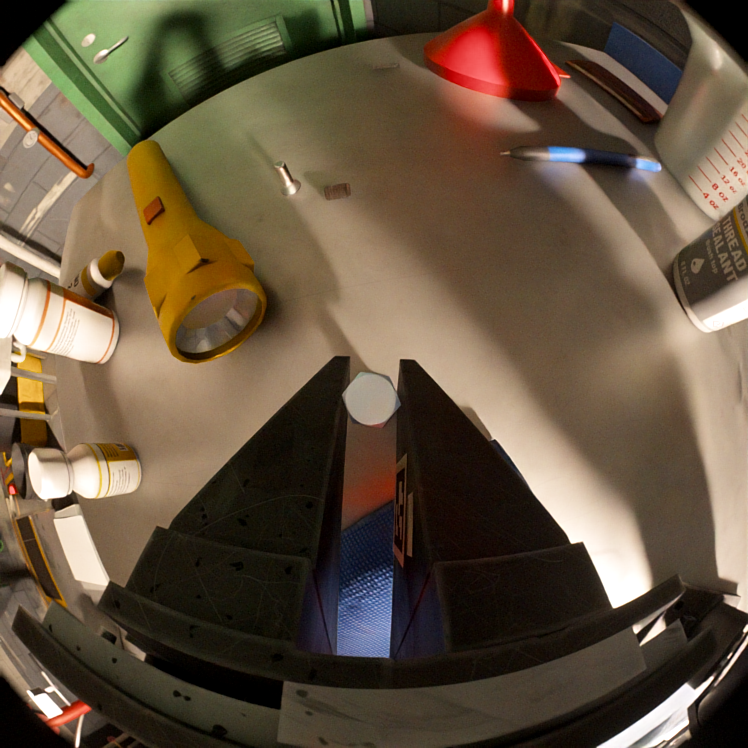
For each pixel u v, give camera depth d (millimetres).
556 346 123
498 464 61
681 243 123
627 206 129
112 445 119
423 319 130
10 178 328
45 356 1236
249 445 62
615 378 118
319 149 150
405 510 69
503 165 139
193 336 119
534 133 141
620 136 138
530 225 132
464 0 285
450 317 129
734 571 76
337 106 156
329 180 145
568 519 111
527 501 51
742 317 77
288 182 139
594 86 150
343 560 105
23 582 877
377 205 140
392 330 130
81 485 90
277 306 136
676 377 114
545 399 120
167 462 131
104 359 139
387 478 122
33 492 791
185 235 101
